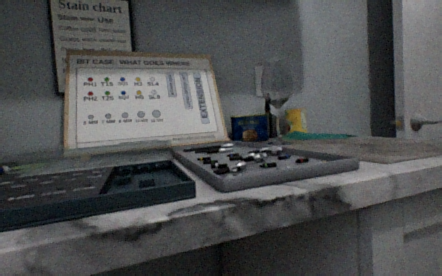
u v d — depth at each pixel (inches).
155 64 28.03
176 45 30.30
